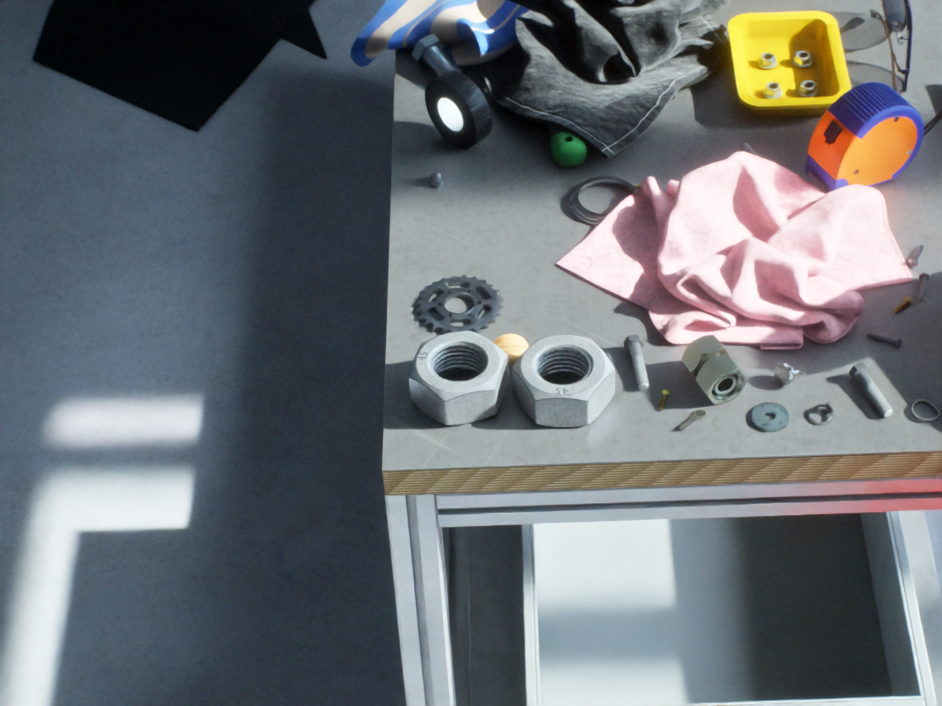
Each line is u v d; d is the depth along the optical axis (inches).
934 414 67.35
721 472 66.83
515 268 72.90
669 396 68.34
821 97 77.27
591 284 72.19
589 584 97.04
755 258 70.02
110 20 145.10
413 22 82.21
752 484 67.25
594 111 77.19
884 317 70.53
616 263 72.74
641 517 68.18
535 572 90.30
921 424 67.06
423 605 71.70
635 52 79.05
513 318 71.17
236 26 143.75
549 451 66.85
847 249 72.80
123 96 138.91
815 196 74.17
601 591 96.73
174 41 142.99
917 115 73.85
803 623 95.01
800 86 78.70
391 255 73.61
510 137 77.91
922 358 69.12
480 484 67.07
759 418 67.34
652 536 98.91
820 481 67.21
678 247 72.12
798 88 79.14
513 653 94.65
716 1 82.11
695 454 66.53
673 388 68.59
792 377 68.12
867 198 73.17
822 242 71.38
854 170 74.02
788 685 92.66
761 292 70.30
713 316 70.16
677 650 94.22
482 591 97.20
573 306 71.47
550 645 94.68
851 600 95.82
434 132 78.28
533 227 74.36
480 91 75.97
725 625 95.10
